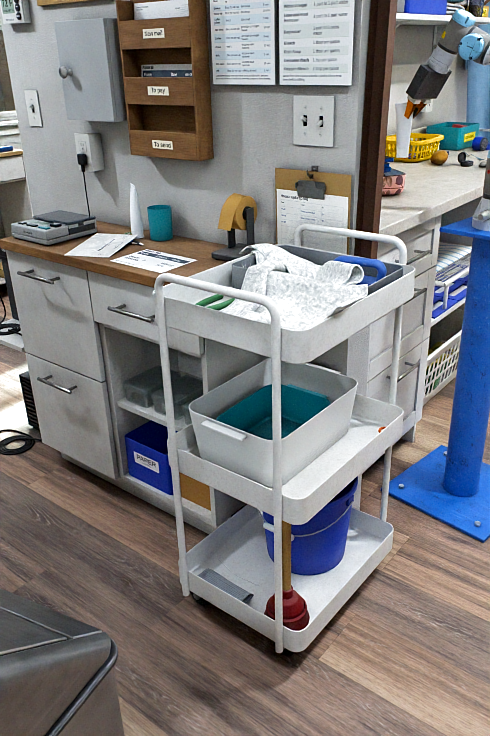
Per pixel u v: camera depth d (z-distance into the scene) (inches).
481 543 78.62
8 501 88.44
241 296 47.84
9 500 88.63
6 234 172.39
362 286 53.96
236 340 50.87
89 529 82.78
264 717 58.81
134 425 84.35
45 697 30.61
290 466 58.98
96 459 86.35
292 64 61.94
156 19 67.75
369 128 62.46
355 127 60.99
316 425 60.36
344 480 58.46
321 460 62.91
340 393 67.61
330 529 66.88
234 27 64.41
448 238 119.69
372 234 61.90
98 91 76.05
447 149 120.95
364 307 53.10
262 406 69.01
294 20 60.24
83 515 85.33
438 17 95.89
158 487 81.74
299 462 60.20
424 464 92.89
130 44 71.11
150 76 73.44
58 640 33.23
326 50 59.35
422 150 117.22
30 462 96.82
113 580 74.63
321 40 59.31
